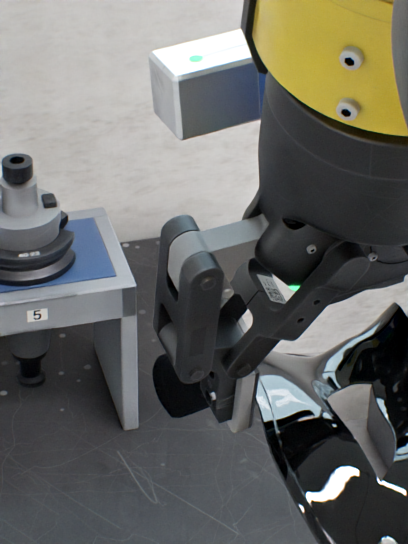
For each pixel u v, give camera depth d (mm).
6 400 991
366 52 402
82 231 952
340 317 1258
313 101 424
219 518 903
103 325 985
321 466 526
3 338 1045
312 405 543
